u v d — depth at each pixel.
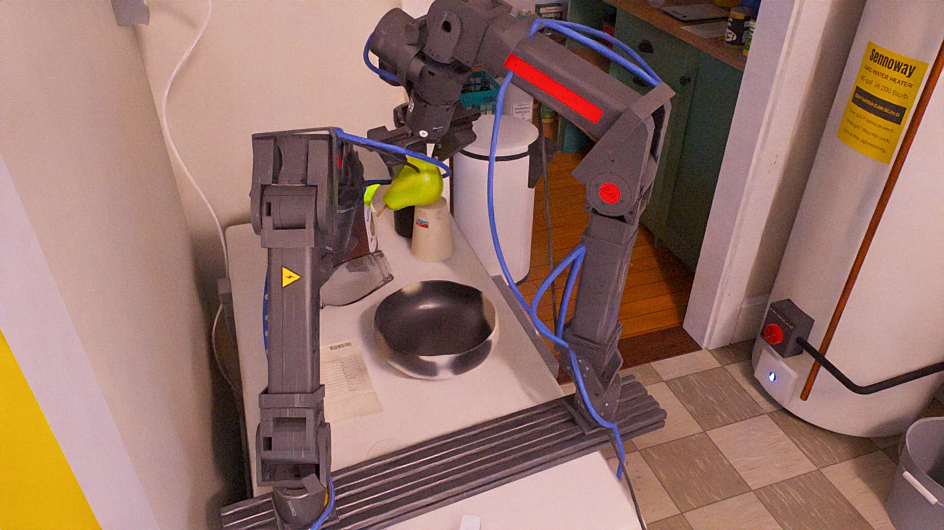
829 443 2.084
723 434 2.108
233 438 1.635
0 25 0.520
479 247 2.582
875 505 1.907
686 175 2.621
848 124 1.711
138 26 1.297
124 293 0.765
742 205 2.097
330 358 1.129
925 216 1.634
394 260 1.361
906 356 1.855
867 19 1.636
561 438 0.958
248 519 0.848
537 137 2.430
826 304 1.895
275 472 0.818
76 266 0.597
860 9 1.833
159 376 0.873
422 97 0.833
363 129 1.559
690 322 2.465
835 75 1.933
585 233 0.831
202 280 1.635
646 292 2.689
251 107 1.450
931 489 1.681
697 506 1.898
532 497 0.915
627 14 2.783
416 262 1.356
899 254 1.706
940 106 1.510
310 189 0.790
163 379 0.896
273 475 0.812
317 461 0.796
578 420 0.977
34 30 0.611
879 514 1.883
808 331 1.960
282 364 0.787
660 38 2.602
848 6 1.815
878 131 1.630
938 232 1.642
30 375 0.443
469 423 1.019
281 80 1.439
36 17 0.626
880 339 1.843
